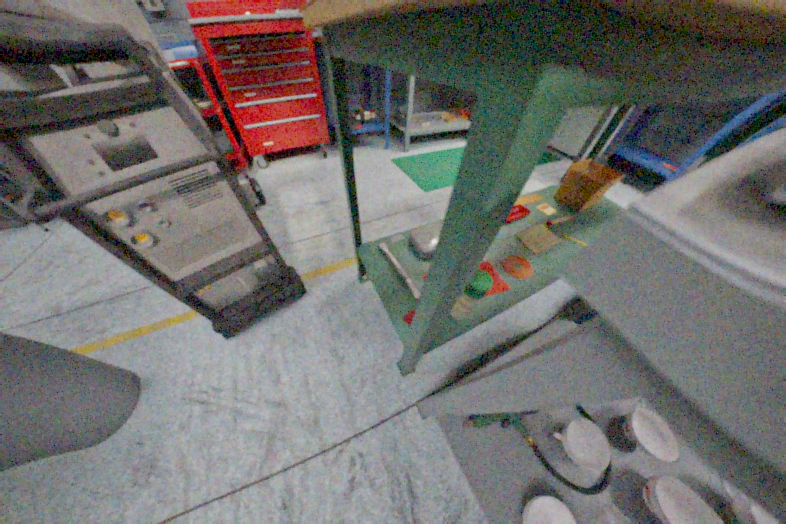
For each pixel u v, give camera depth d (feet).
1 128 0.798
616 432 1.426
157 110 1.130
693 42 0.391
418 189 4.992
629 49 0.330
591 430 1.374
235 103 4.478
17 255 3.488
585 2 0.231
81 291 2.977
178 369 2.311
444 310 1.012
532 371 0.499
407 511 1.587
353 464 1.814
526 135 0.372
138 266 1.413
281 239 3.829
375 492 1.677
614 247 0.208
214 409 2.065
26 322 2.581
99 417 1.665
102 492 1.547
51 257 3.467
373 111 6.069
